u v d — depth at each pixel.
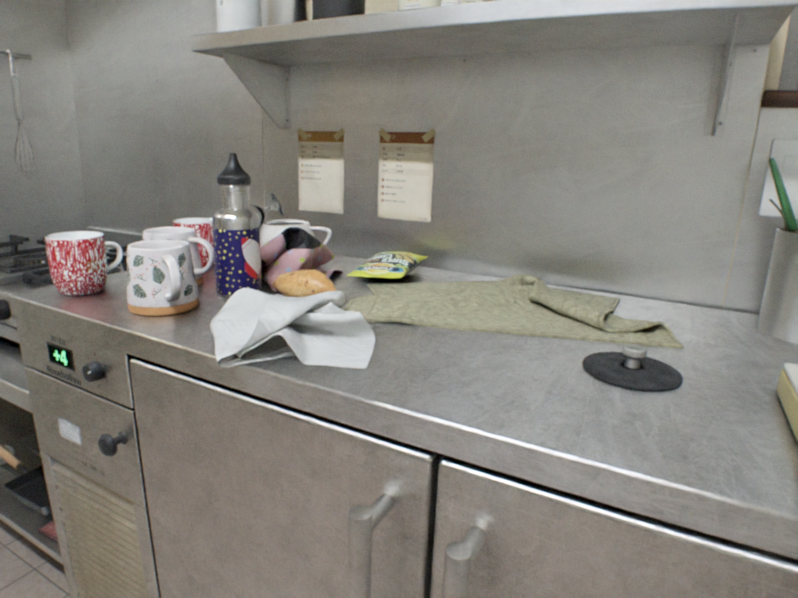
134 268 0.712
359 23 0.835
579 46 0.864
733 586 0.374
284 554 0.614
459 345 0.653
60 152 1.570
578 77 0.897
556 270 0.992
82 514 0.860
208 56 1.281
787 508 0.352
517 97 0.954
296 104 1.188
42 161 1.527
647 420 0.475
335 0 0.876
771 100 0.759
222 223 0.765
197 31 1.280
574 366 0.597
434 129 1.045
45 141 1.525
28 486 1.312
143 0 1.345
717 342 0.694
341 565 0.570
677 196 0.866
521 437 0.440
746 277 0.843
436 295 0.806
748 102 0.788
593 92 0.891
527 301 0.842
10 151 1.444
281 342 0.631
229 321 0.626
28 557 1.298
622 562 0.412
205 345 0.623
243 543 0.648
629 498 0.398
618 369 0.574
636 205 0.899
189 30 1.292
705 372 0.590
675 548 0.389
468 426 0.456
